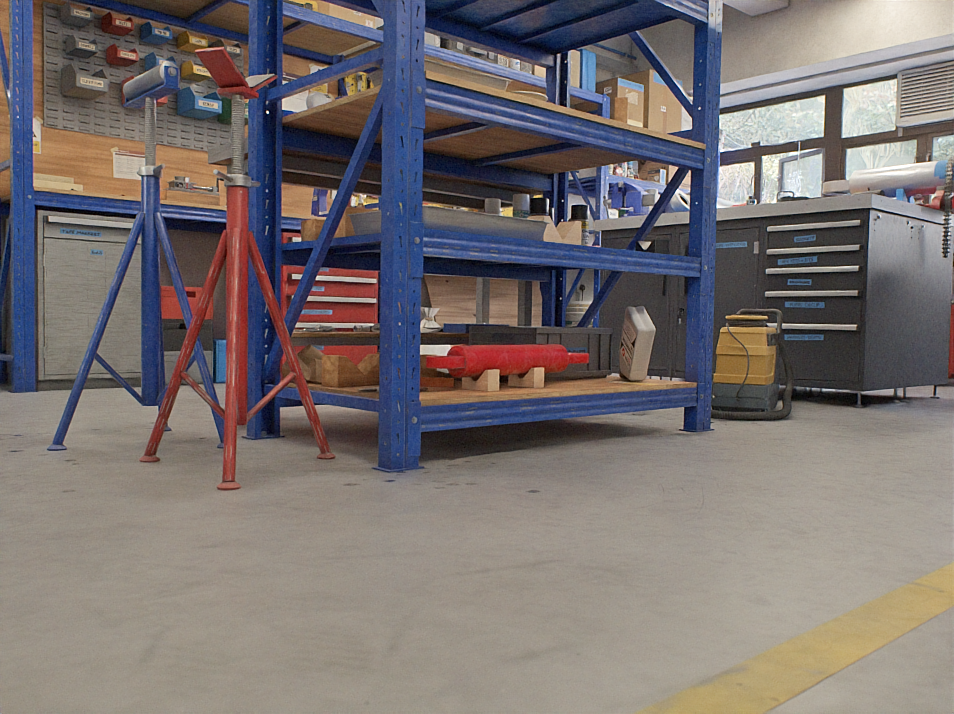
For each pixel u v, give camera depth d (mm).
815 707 786
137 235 2294
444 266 2895
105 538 1336
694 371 2777
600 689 817
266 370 2443
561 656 896
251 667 855
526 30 2988
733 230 4073
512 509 1590
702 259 2749
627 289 4546
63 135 4317
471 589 1114
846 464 2173
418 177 1976
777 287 3911
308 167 2626
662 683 833
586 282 7156
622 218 4524
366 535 1382
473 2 2685
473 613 1023
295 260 2516
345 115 2349
